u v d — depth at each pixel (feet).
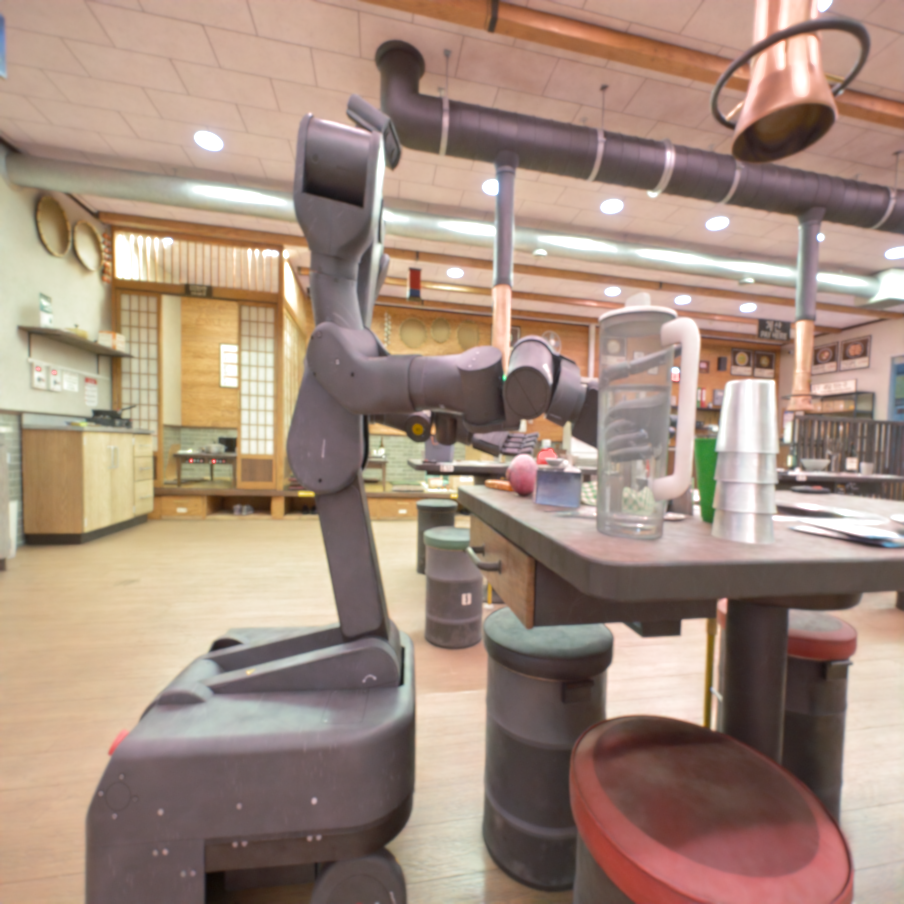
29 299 12.724
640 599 1.408
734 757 2.128
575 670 3.185
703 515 2.282
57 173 12.001
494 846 3.515
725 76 2.878
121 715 5.163
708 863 1.582
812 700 3.729
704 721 3.943
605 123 10.425
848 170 11.788
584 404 2.272
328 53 8.818
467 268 19.200
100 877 2.467
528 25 7.764
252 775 2.559
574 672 3.183
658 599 1.423
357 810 2.652
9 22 8.403
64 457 12.661
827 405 25.517
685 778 1.969
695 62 8.442
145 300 16.718
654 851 1.638
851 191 10.893
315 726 2.699
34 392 12.958
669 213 14.217
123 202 14.779
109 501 14.013
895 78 8.911
